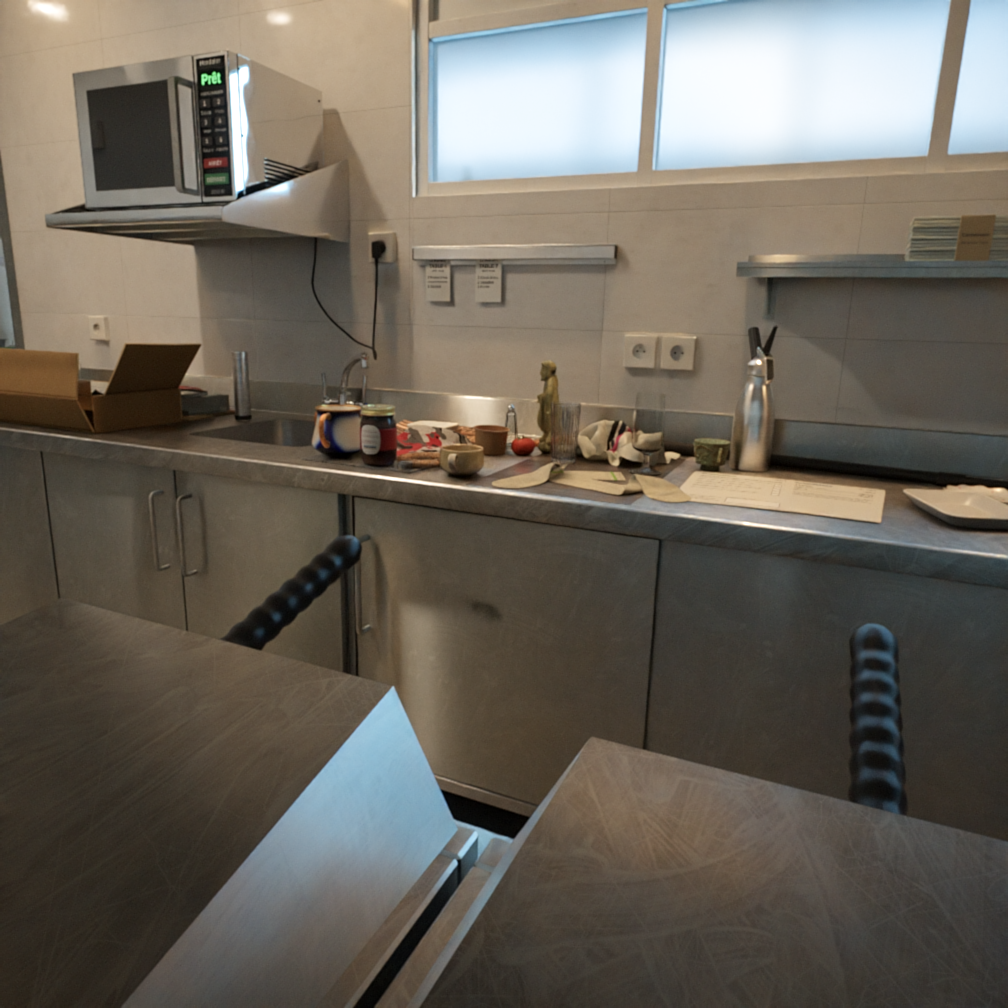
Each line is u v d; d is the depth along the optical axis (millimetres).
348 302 2303
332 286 2315
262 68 1929
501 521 1528
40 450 1974
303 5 2159
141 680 429
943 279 1653
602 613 1477
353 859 350
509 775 1652
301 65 2201
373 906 350
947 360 1682
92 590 2080
